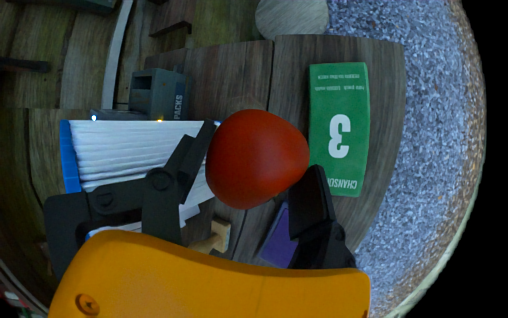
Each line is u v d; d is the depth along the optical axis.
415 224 0.310
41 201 0.247
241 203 0.078
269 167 0.067
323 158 0.145
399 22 0.434
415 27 0.348
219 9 0.620
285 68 0.189
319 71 0.148
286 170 0.068
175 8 0.330
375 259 0.444
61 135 0.083
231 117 0.090
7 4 0.099
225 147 0.079
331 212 0.060
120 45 0.339
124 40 0.376
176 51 0.326
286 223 0.168
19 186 0.195
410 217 0.356
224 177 0.075
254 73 0.216
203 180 0.158
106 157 0.103
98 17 0.309
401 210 0.422
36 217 0.220
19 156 0.202
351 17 0.647
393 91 0.104
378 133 0.118
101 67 0.349
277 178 0.067
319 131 0.149
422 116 0.396
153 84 0.238
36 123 0.243
